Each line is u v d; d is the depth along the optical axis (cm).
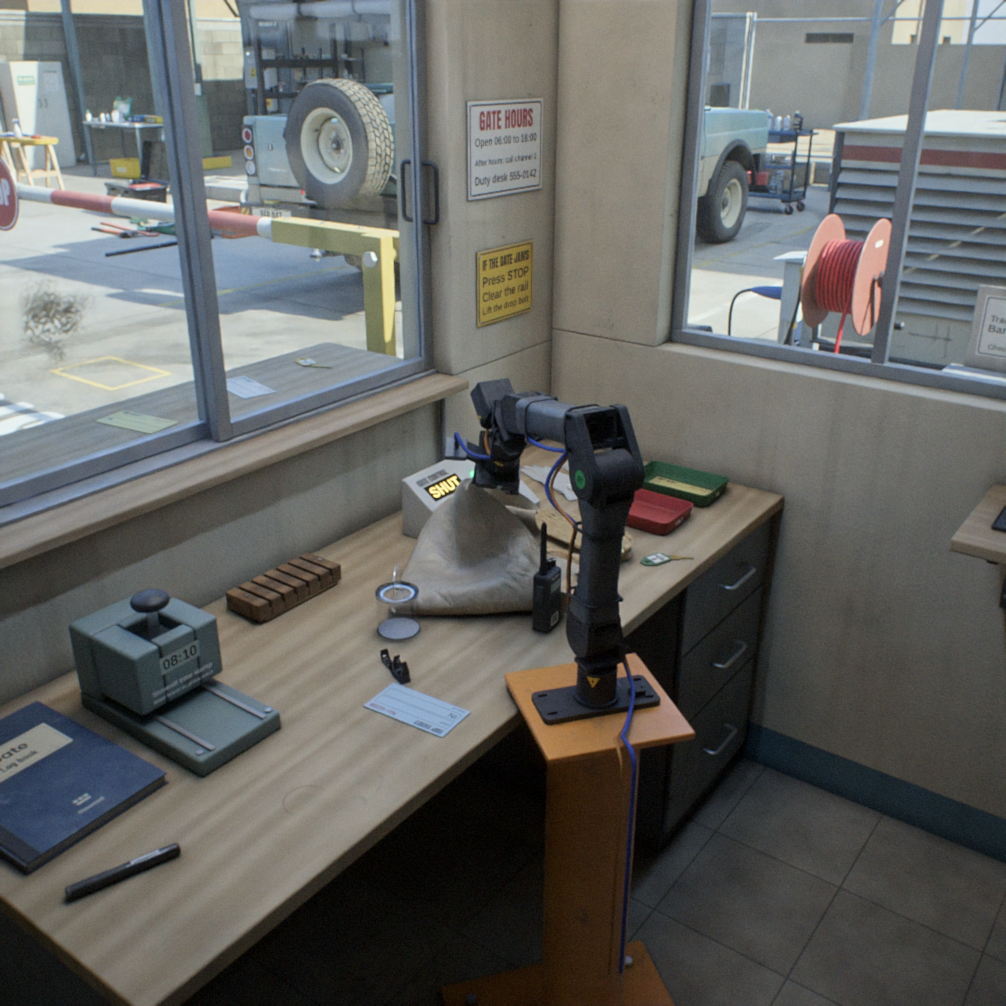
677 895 225.1
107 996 113.3
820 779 257.2
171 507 178.1
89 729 151.4
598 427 143.7
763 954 210.5
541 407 151.4
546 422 149.6
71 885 123.3
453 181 217.4
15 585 157.6
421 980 204.1
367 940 213.2
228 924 120.2
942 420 211.2
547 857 166.9
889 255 214.3
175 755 146.4
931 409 211.8
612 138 234.7
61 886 125.5
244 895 124.3
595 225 244.6
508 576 183.3
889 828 244.9
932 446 214.1
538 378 262.5
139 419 204.7
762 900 223.9
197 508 182.8
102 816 135.1
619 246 242.6
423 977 204.8
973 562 216.9
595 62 231.2
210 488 177.9
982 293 367.7
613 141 234.8
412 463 229.2
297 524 204.3
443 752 149.8
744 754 268.8
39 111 1548.0
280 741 152.0
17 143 1291.9
